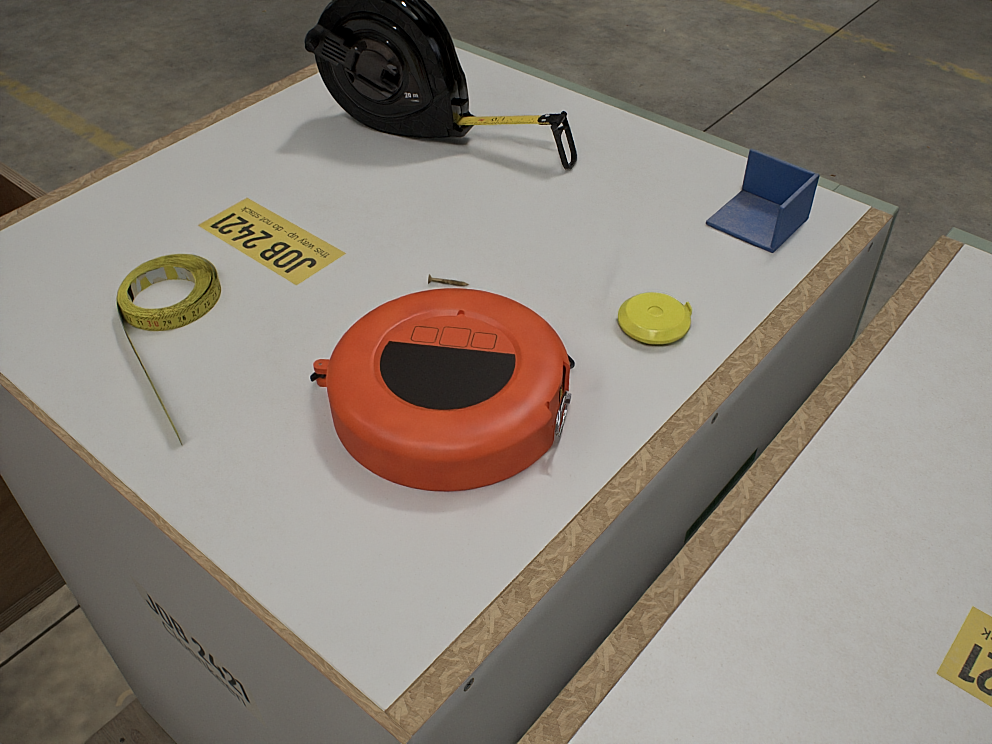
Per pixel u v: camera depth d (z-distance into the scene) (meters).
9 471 0.809
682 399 0.594
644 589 0.655
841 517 0.526
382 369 0.565
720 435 0.625
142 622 0.773
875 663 0.461
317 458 0.562
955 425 0.575
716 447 0.631
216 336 0.641
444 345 0.580
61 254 0.711
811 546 0.512
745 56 2.828
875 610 0.483
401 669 0.462
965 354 0.621
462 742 0.500
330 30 0.781
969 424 0.576
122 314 0.659
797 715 0.442
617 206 0.748
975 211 2.234
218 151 0.815
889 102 2.621
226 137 0.832
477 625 0.480
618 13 3.057
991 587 0.491
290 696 0.542
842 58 2.818
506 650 0.486
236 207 0.752
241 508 0.535
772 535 0.518
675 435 0.572
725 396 0.595
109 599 0.831
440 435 0.523
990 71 2.760
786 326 0.643
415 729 0.440
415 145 0.818
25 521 1.380
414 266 0.694
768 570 0.501
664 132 0.830
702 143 0.816
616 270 0.689
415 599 0.491
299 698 0.529
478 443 0.522
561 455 0.561
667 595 0.491
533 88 0.891
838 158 2.407
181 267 0.676
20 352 0.632
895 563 0.503
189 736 1.022
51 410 0.592
